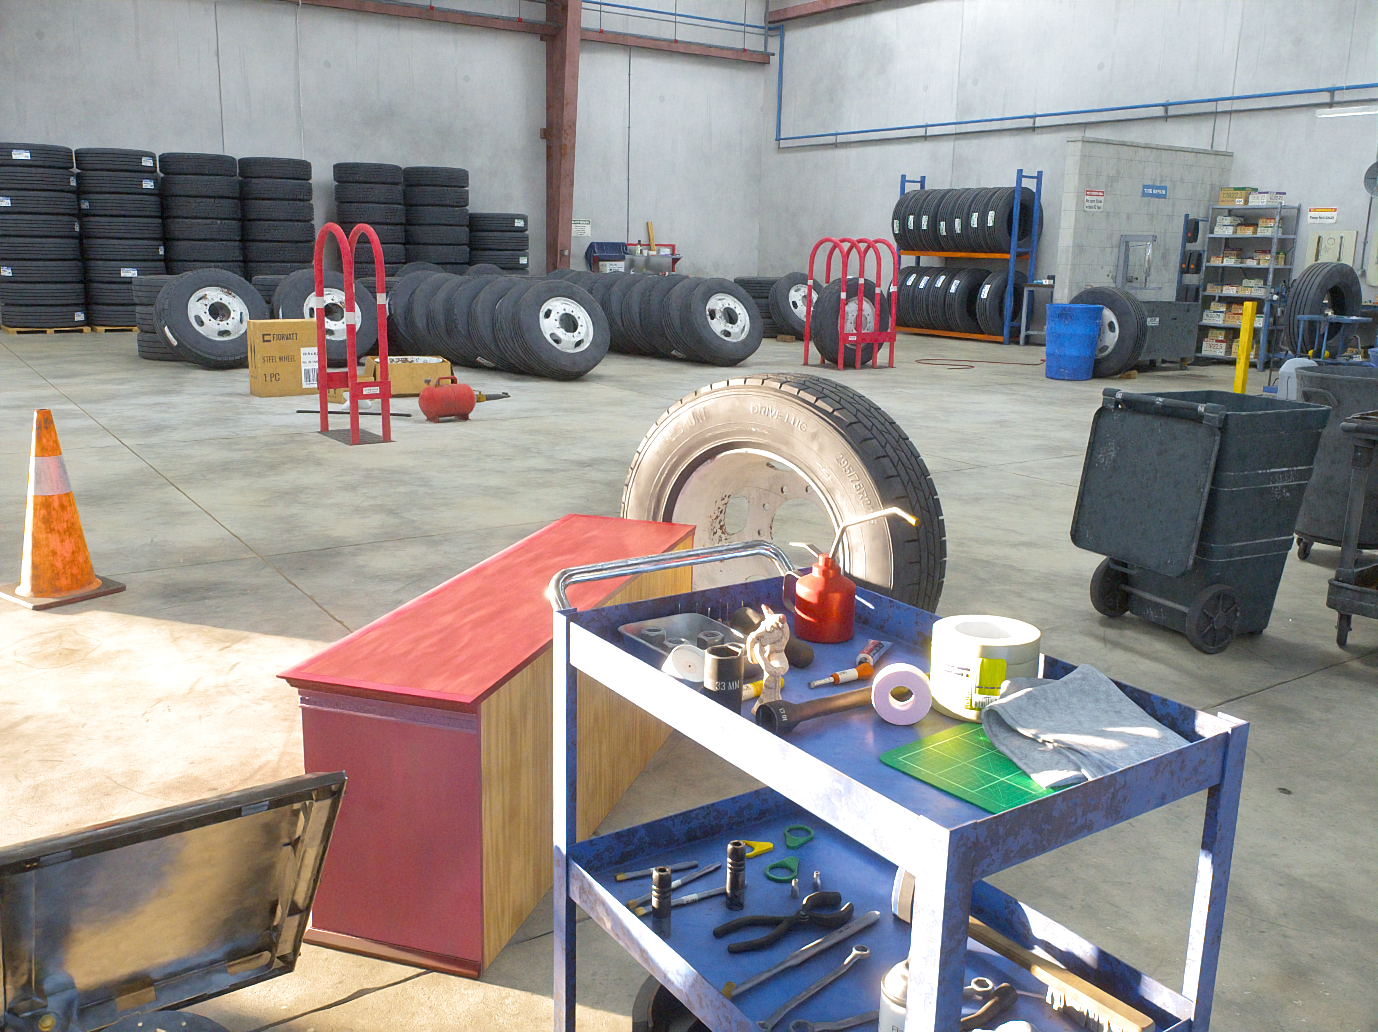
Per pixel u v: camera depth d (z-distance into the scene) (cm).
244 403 974.1
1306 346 1175.0
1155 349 1385.4
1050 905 255.1
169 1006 200.7
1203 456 397.8
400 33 1861.9
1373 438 394.3
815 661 160.9
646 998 170.6
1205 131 1537.7
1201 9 1525.2
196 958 200.0
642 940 150.0
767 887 169.2
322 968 227.4
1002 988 143.2
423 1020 213.0
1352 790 313.5
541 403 1014.4
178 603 447.9
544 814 250.8
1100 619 454.2
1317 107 1417.9
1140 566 415.9
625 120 2112.6
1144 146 1408.0
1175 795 122.7
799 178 2204.8
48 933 173.4
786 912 163.0
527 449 791.8
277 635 414.9
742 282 1765.5
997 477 732.1
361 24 1826.1
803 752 118.7
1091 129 1677.9
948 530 591.8
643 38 2054.3
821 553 171.1
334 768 226.6
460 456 761.0
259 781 304.3
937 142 1917.1
